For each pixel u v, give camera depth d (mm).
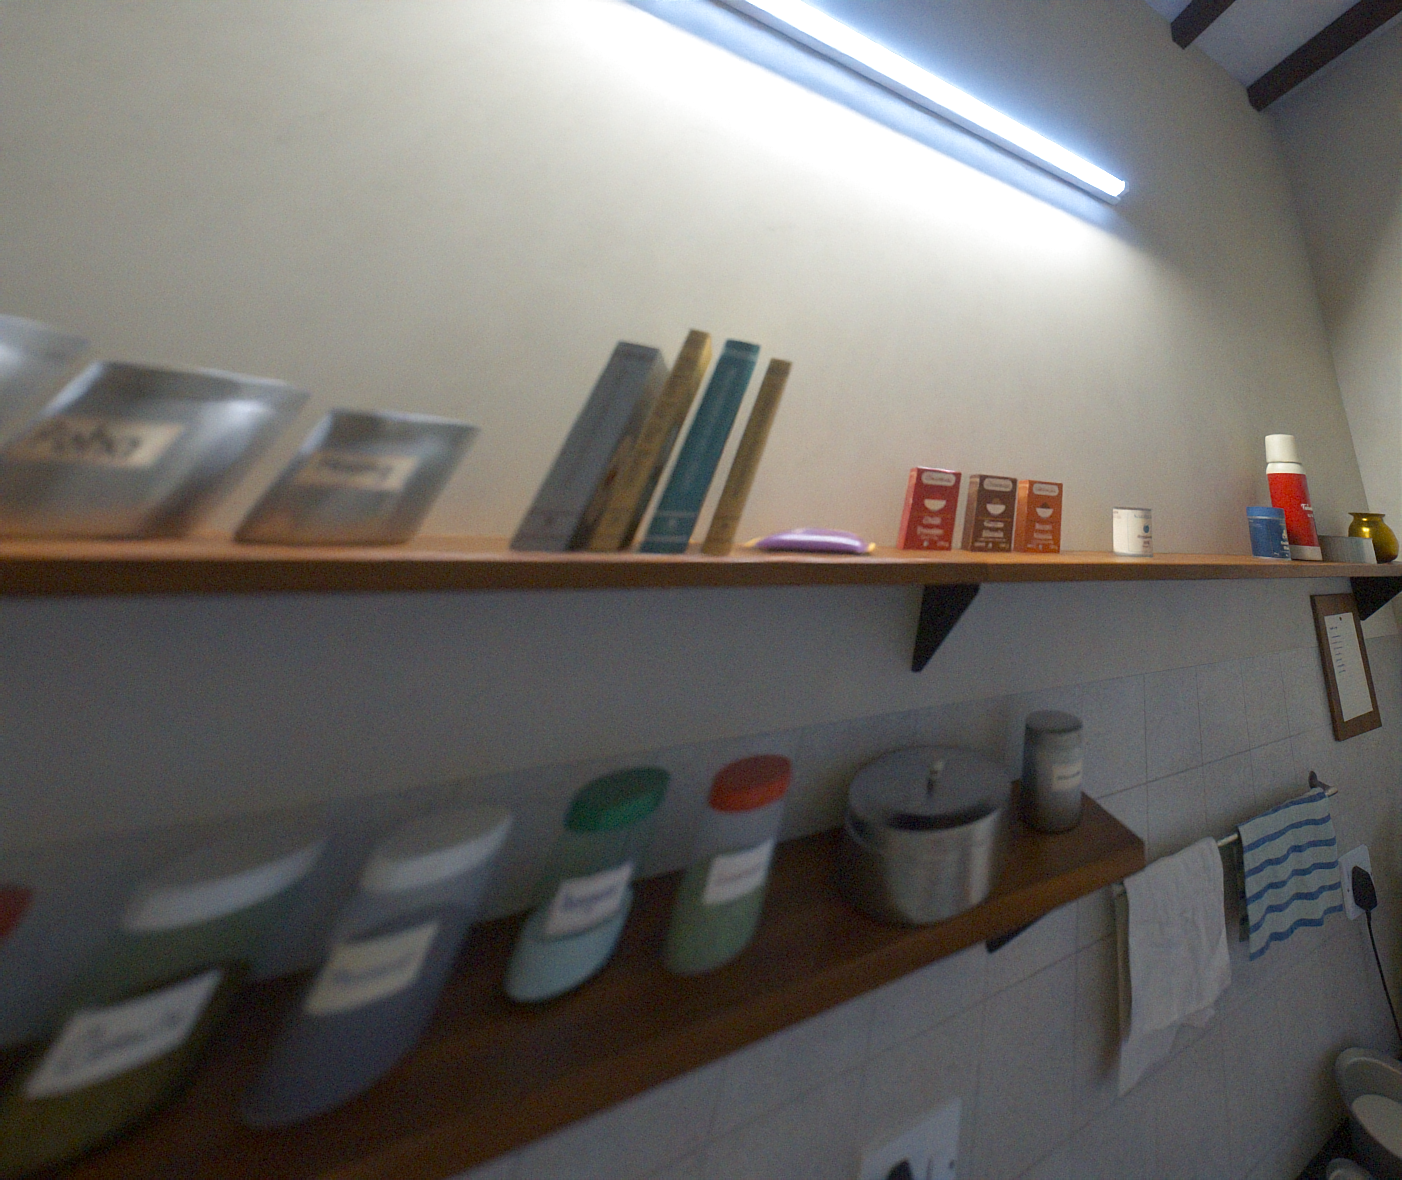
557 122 637
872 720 604
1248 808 878
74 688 344
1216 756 878
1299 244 1995
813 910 434
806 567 465
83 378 322
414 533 398
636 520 476
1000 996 581
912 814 470
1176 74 1884
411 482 388
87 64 441
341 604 418
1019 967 601
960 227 973
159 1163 252
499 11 644
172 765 354
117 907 328
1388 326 1655
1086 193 1262
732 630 558
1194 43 2122
